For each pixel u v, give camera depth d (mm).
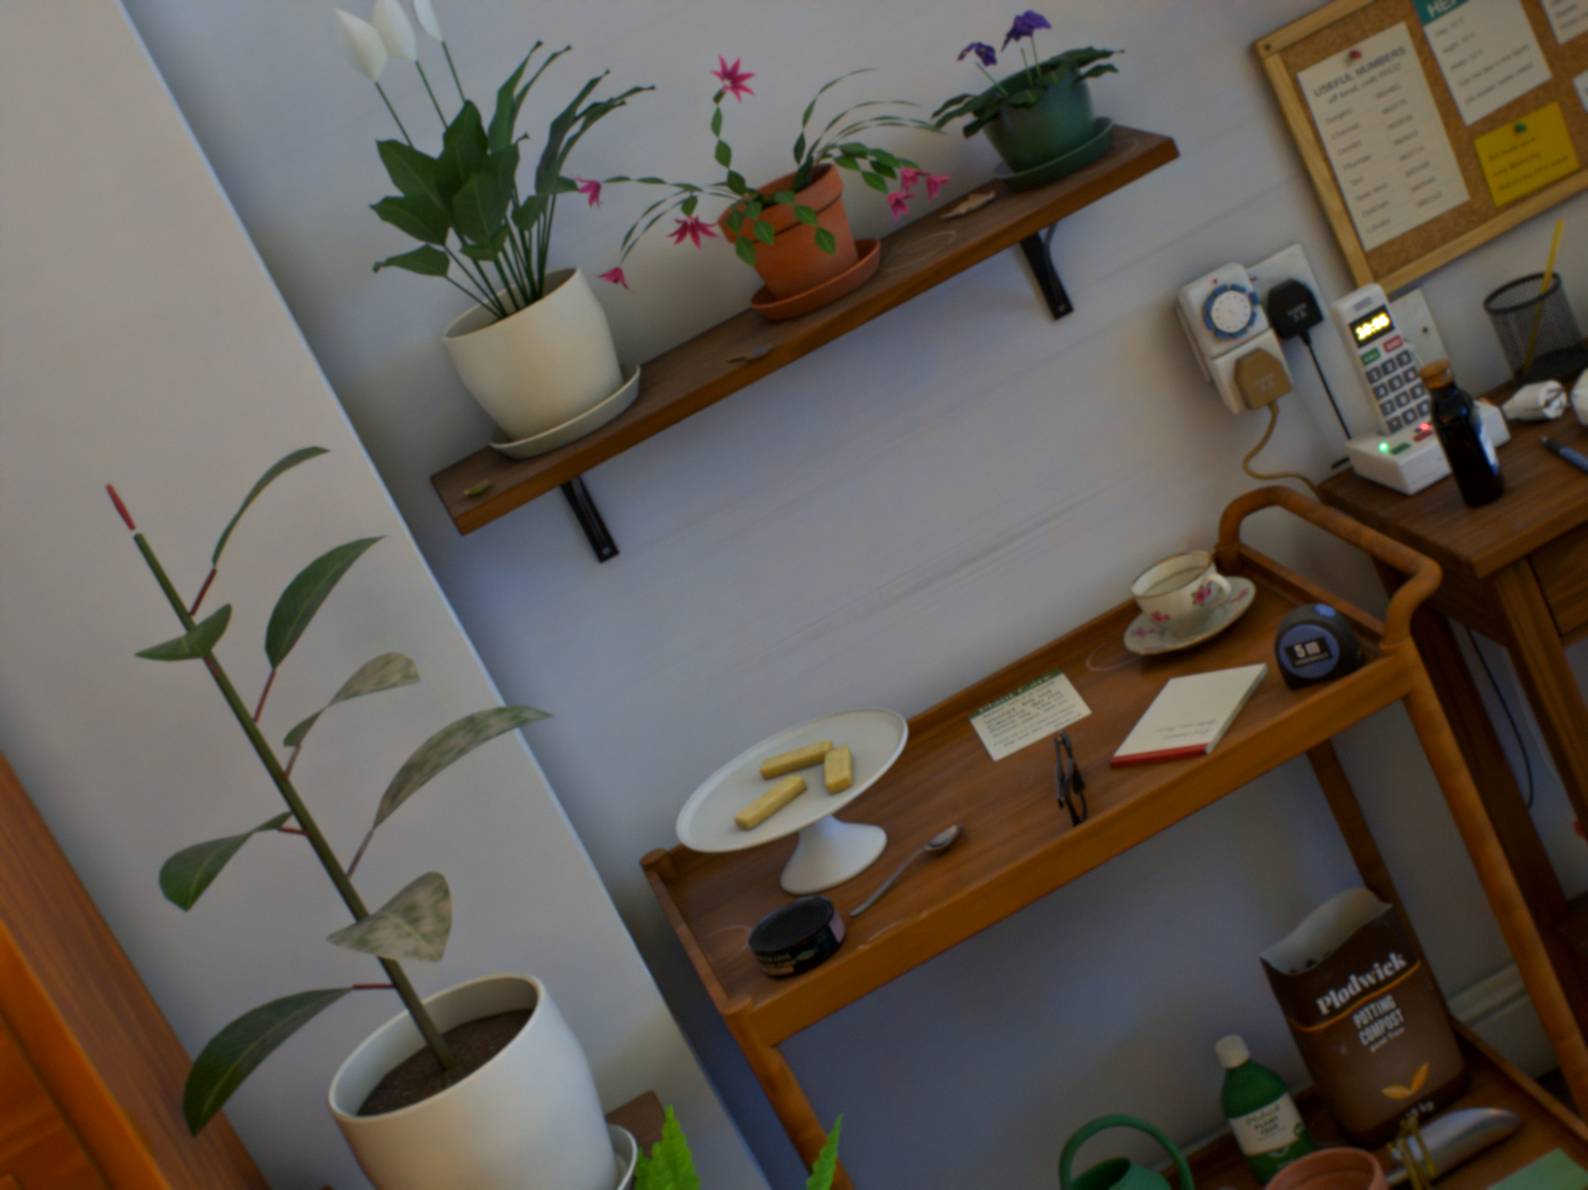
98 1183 2099
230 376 2408
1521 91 2980
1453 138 2976
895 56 2838
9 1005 2076
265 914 2521
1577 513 2682
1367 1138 3030
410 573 2481
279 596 2460
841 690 2977
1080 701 2856
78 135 2337
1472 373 3053
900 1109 3102
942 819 2755
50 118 2329
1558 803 3196
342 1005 2556
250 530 2442
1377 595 3088
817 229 2621
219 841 2251
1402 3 2930
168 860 2228
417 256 2559
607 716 2928
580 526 2876
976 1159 3136
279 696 2480
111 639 2436
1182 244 2949
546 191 2644
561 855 2569
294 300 2763
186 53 2689
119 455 2403
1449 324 3035
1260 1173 3064
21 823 2336
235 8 2689
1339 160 2953
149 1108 2233
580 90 2778
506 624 2882
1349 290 3001
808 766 2764
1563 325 3064
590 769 2937
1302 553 3057
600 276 2736
